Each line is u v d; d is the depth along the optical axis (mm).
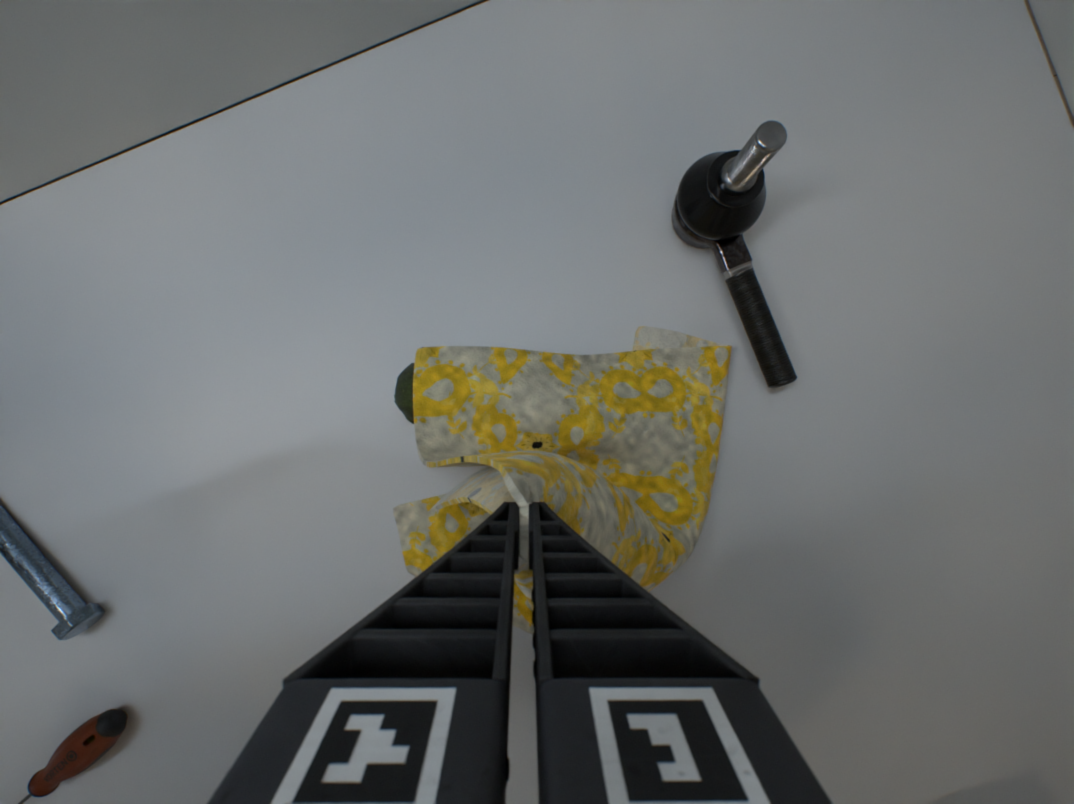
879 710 310
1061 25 289
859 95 307
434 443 266
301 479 326
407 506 320
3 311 335
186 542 331
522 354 284
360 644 77
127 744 334
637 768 54
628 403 283
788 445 311
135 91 291
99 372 332
